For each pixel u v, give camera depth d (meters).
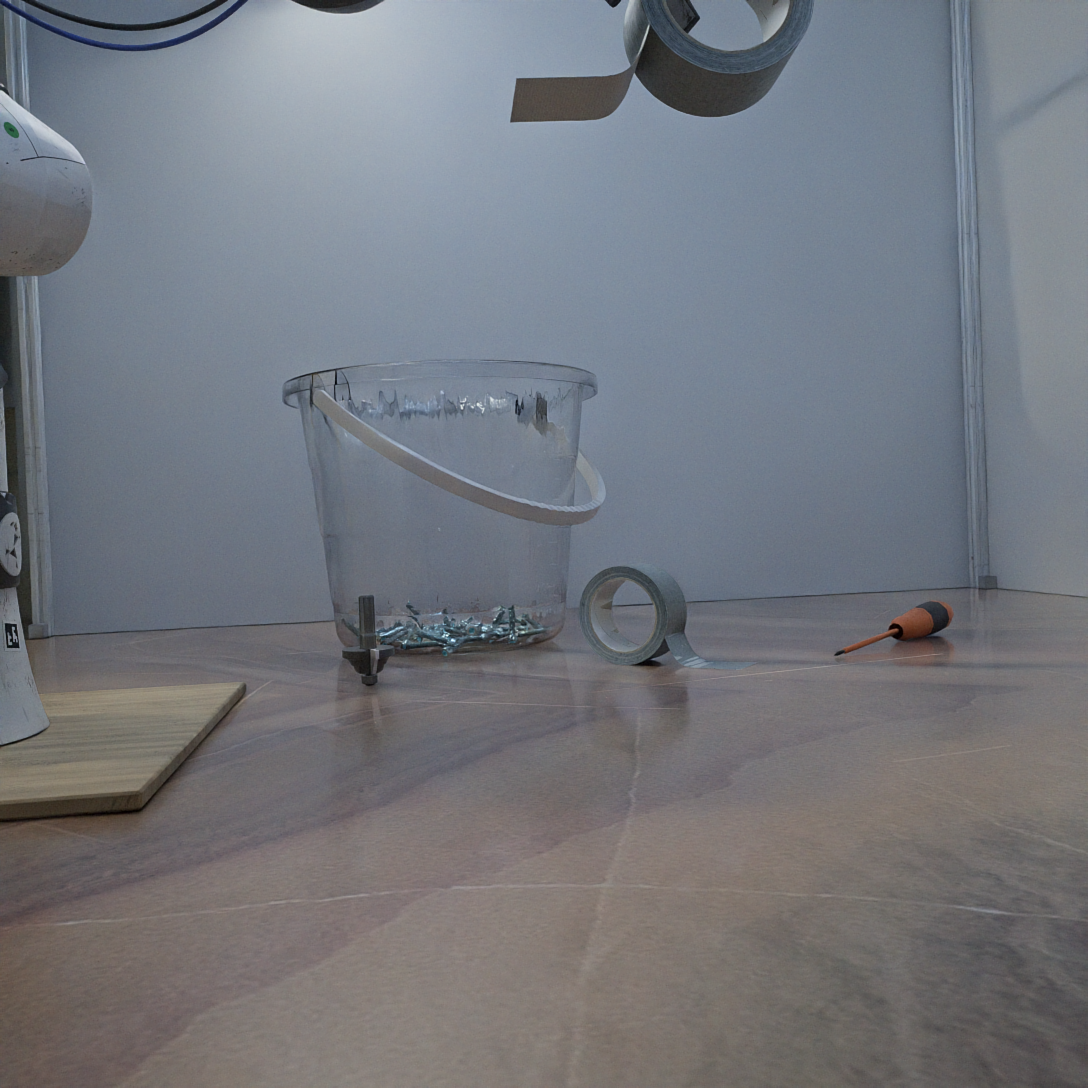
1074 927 0.288
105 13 1.319
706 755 0.513
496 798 0.448
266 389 1.352
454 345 1.387
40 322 1.311
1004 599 1.288
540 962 0.279
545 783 0.470
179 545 1.338
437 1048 0.235
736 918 0.304
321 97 1.359
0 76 1.817
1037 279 1.345
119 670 0.938
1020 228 1.376
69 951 0.299
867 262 1.471
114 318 1.324
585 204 1.412
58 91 1.312
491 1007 0.254
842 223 1.465
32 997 0.270
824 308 1.463
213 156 1.340
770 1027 0.239
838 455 1.467
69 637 1.281
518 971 0.274
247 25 1.345
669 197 1.429
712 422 1.440
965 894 0.316
